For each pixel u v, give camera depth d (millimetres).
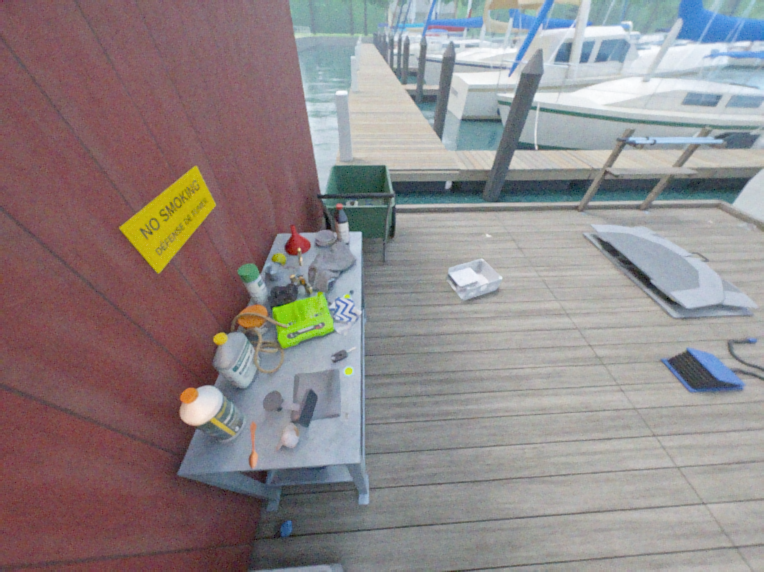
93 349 500
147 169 635
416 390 1608
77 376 471
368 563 1085
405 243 2716
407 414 1507
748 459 1372
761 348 1862
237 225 1062
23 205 405
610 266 2494
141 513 592
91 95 510
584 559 1129
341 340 952
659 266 2294
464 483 1281
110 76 550
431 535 1148
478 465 1335
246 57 1190
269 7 1507
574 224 3037
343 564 1082
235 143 1066
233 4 1085
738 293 2122
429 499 1235
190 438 755
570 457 1366
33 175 418
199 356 805
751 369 1743
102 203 525
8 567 377
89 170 502
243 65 1158
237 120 1089
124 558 549
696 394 1616
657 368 1738
